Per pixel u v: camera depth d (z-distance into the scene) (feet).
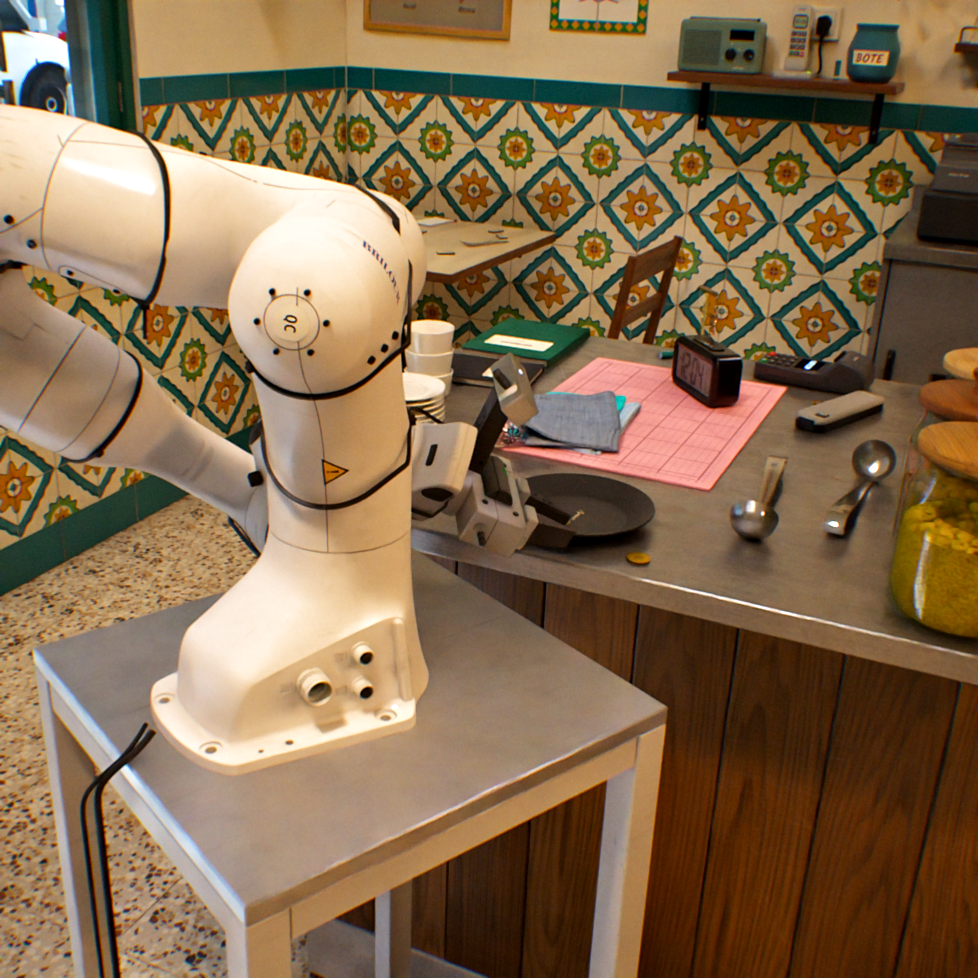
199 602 3.503
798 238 10.976
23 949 5.890
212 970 5.809
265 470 3.396
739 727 4.322
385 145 12.446
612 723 2.993
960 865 4.135
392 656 2.932
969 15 9.778
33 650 3.223
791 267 11.093
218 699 2.784
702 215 11.287
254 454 3.425
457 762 2.816
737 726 4.325
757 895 4.544
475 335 12.764
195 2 9.986
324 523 2.779
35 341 3.079
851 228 10.745
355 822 2.597
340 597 2.835
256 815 2.606
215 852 2.490
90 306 9.533
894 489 4.553
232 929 2.425
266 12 10.908
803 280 11.087
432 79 11.968
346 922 5.598
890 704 4.039
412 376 5.123
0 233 2.617
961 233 8.753
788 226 10.978
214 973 5.792
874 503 4.414
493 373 3.423
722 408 5.365
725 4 10.550
